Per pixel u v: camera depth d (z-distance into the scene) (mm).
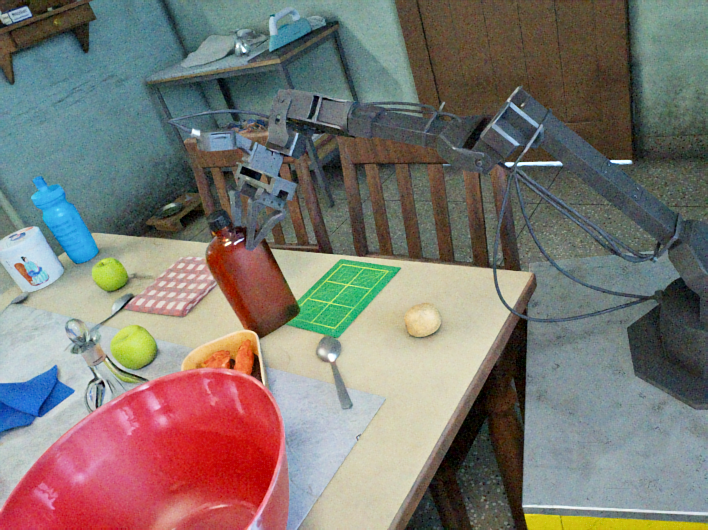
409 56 2821
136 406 659
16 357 1115
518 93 708
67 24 2836
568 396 770
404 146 1196
